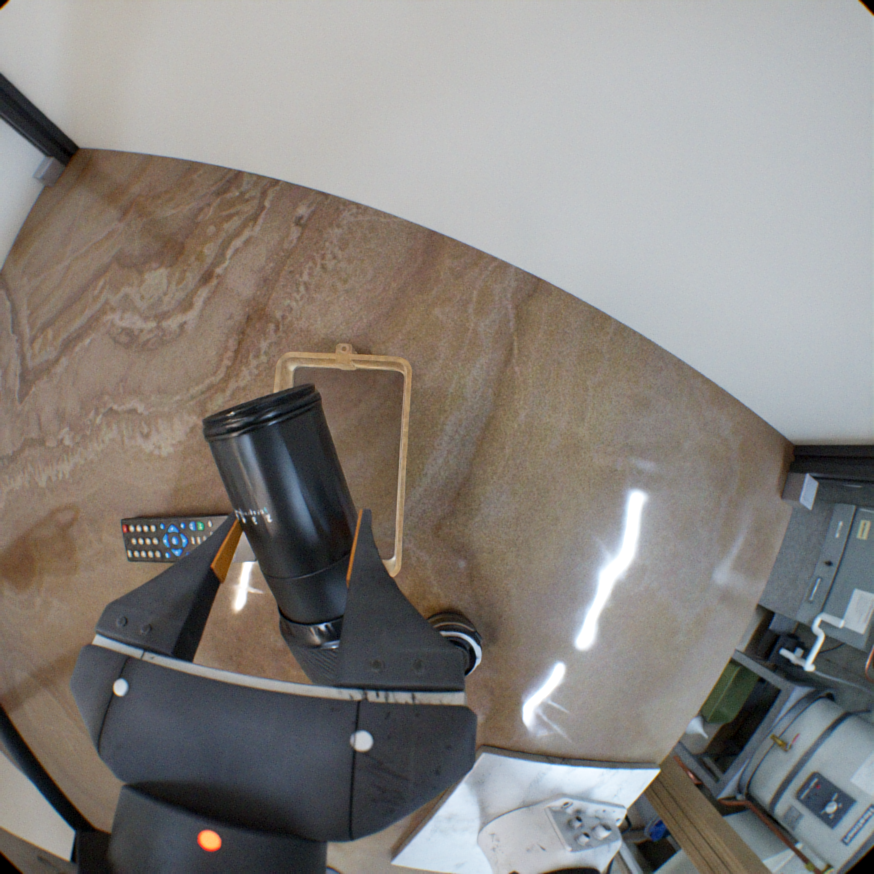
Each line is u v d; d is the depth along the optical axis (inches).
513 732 13.70
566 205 9.52
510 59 5.46
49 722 11.88
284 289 13.69
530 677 13.81
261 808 2.26
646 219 8.41
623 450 14.26
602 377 14.29
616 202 8.41
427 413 13.87
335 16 5.18
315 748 2.93
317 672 6.10
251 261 13.63
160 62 6.74
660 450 14.37
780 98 3.13
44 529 12.61
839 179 3.57
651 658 14.14
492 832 12.21
